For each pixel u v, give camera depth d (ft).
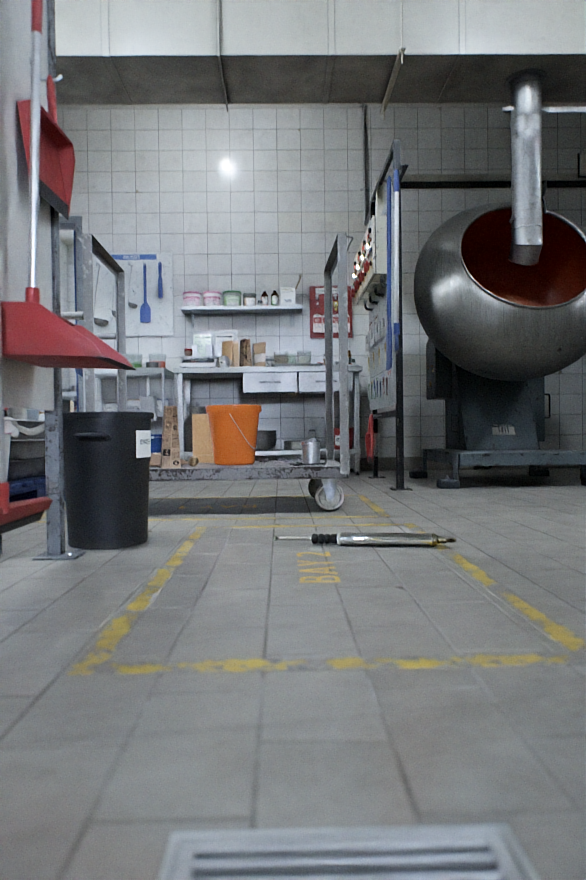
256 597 4.419
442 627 3.697
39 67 4.886
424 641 3.457
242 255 17.609
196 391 17.644
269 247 17.618
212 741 2.371
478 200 17.700
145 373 15.985
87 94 12.244
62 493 5.972
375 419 15.394
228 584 4.806
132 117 17.500
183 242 17.576
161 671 3.067
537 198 11.731
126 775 2.144
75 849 1.774
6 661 3.238
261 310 17.167
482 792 2.015
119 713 2.619
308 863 1.706
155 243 17.562
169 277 17.531
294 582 4.842
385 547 6.231
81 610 4.152
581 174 14.313
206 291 16.998
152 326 17.543
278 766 2.188
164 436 8.934
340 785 2.067
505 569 5.190
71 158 5.912
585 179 14.431
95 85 11.935
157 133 17.518
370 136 17.620
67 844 1.789
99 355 4.462
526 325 11.422
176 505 10.054
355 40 11.058
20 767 2.204
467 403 13.829
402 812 1.917
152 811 1.938
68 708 2.674
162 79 11.760
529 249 11.773
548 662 3.116
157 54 10.993
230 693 2.804
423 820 1.882
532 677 2.937
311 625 3.767
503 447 13.434
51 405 5.807
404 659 3.183
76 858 1.729
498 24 11.093
